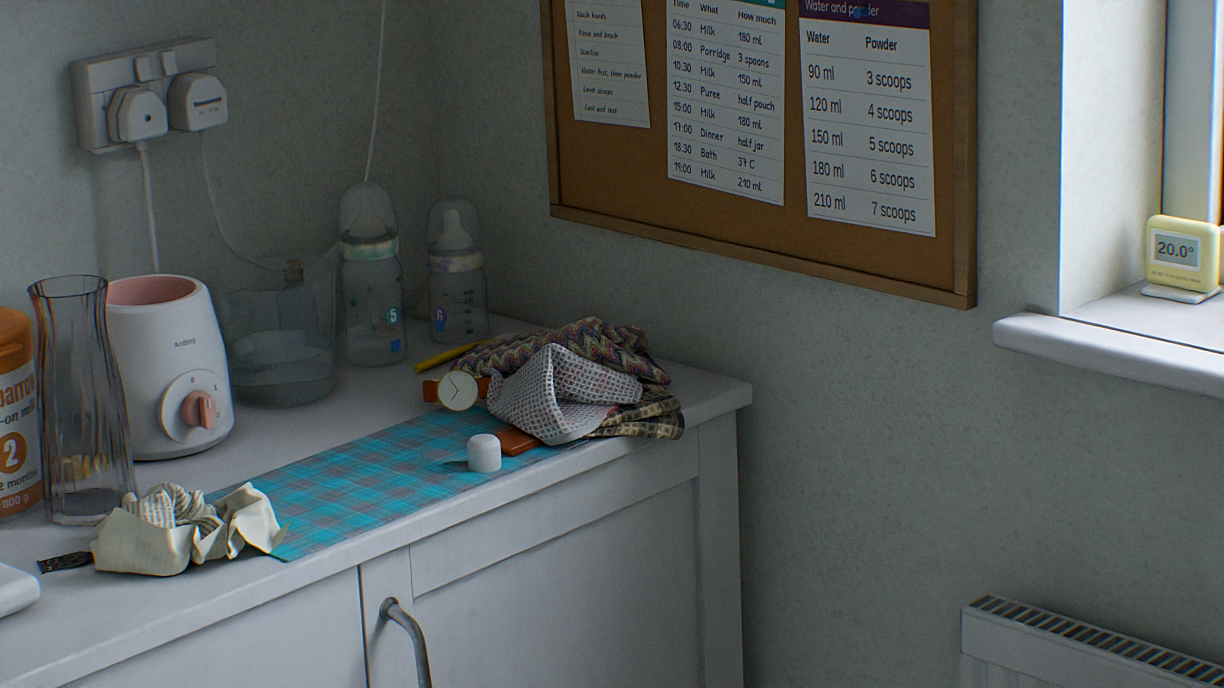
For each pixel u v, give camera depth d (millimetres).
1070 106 2171
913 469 2385
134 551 2061
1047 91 2169
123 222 2469
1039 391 2257
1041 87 2172
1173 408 2161
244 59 2536
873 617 2470
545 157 2631
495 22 2632
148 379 2291
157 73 2423
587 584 2375
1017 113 2196
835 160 2336
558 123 2584
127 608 2015
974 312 2286
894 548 2427
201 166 2523
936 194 2264
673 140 2475
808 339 2437
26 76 2358
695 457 2440
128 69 2398
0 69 2337
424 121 2725
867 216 2326
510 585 2300
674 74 2451
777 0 2336
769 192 2404
